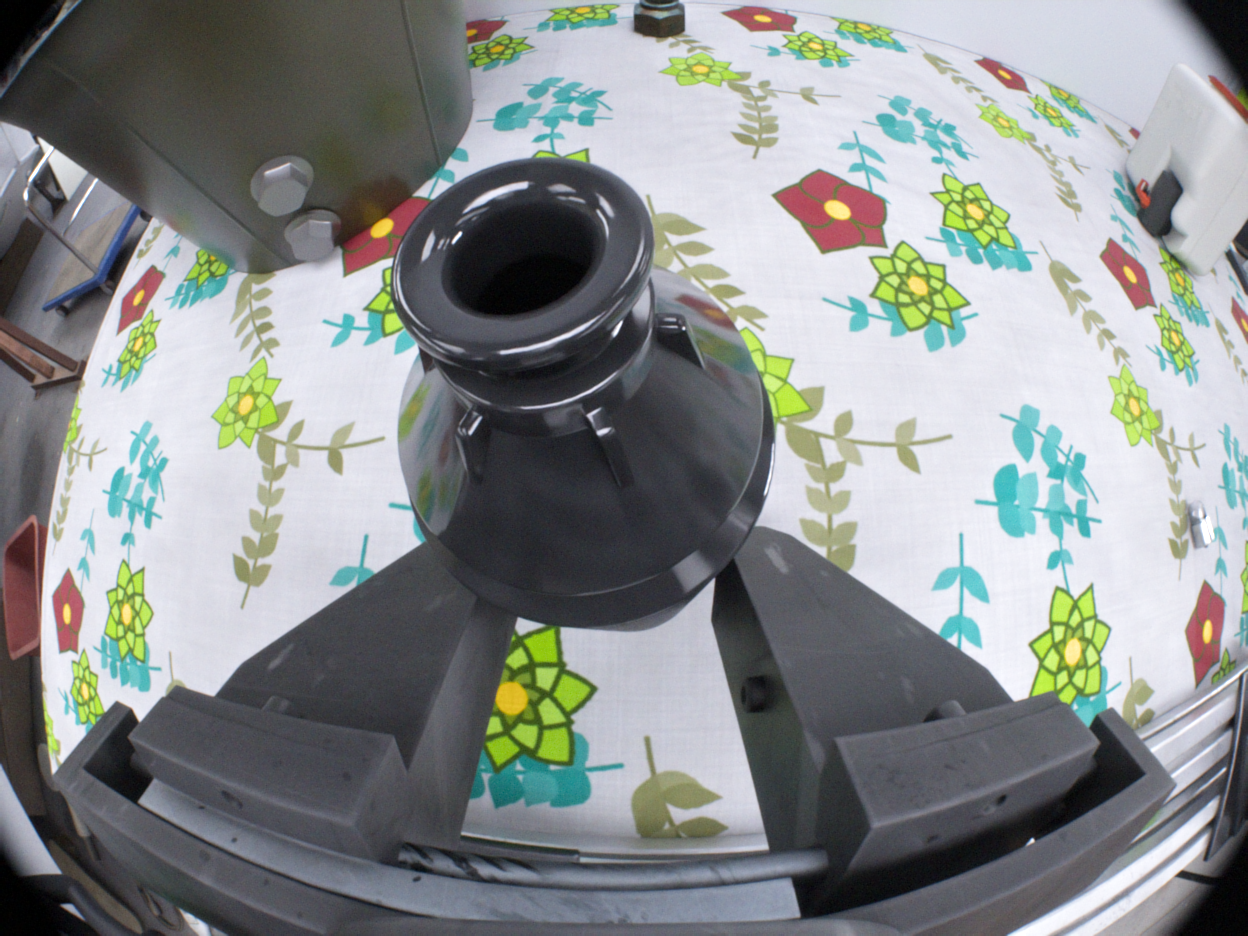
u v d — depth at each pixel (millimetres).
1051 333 231
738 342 57
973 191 266
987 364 228
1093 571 190
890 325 237
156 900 691
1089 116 311
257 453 240
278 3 116
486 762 190
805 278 248
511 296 65
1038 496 205
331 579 217
